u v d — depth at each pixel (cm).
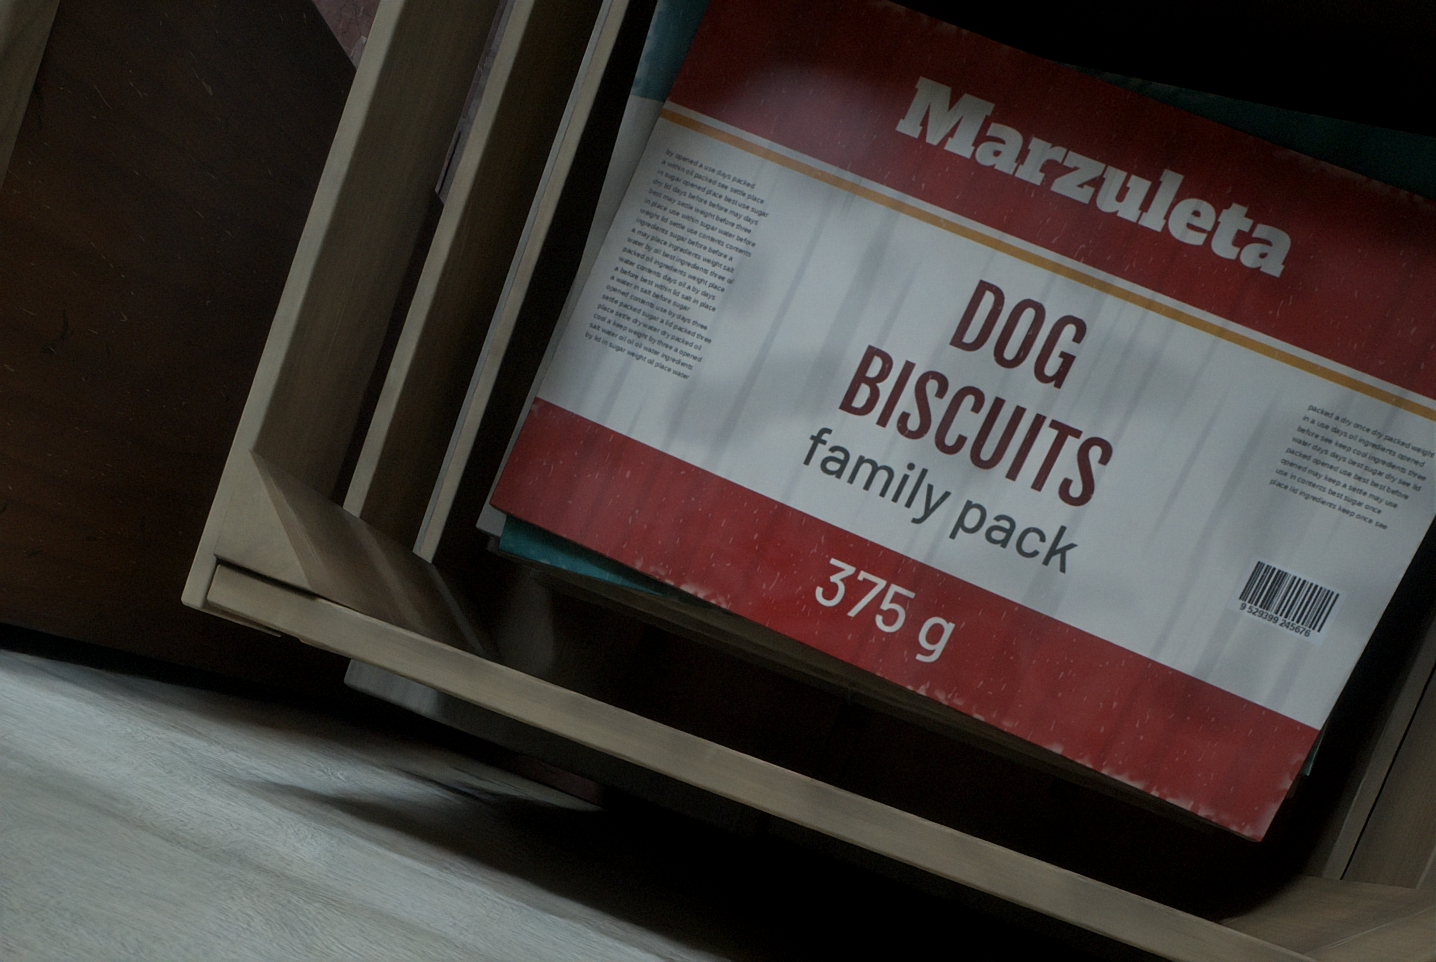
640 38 55.5
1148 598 45.9
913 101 46.4
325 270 38.5
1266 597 45.3
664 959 38.9
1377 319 44.4
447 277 46.4
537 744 61.7
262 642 74.4
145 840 28.4
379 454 46.6
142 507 58.9
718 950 45.3
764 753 59.1
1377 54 47.8
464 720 62.2
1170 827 56.6
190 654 67.5
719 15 47.3
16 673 48.4
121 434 55.5
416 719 103.9
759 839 100.1
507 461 49.2
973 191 46.2
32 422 50.2
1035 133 45.8
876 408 47.0
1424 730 45.7
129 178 50.2
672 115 47.7
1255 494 45.2
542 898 41.9
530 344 56.5
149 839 28.6
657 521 48.4
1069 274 45.9
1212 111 45.5
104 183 49.0
